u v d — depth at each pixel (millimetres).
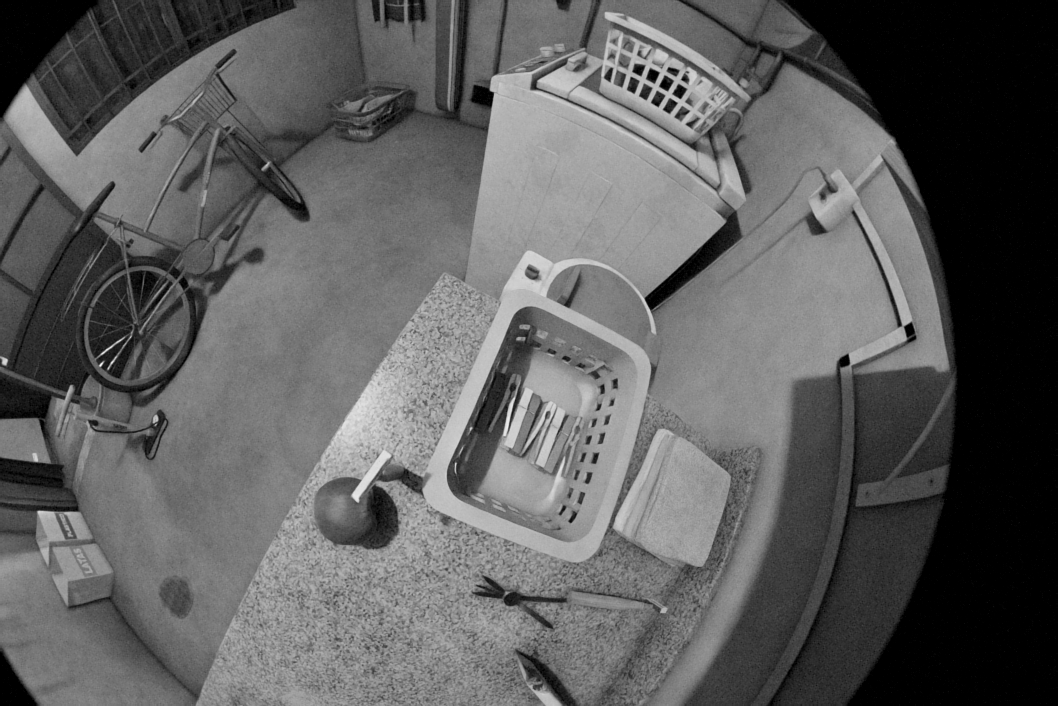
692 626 213
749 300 395
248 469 1127
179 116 629
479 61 1208
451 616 285
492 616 286
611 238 682
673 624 241
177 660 806
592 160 520
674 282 786
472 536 310
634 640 269
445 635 279
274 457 1145
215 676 232
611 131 429
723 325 469
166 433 1143
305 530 305
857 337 125
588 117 430
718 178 375
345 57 1299
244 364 1242
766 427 275
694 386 506
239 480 1112
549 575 299
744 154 445
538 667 265
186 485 1088
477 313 375
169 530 1022
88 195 556
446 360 359
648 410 350
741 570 208
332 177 1550
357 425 338
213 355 1250
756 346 349
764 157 344
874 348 91
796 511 169
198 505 1069
